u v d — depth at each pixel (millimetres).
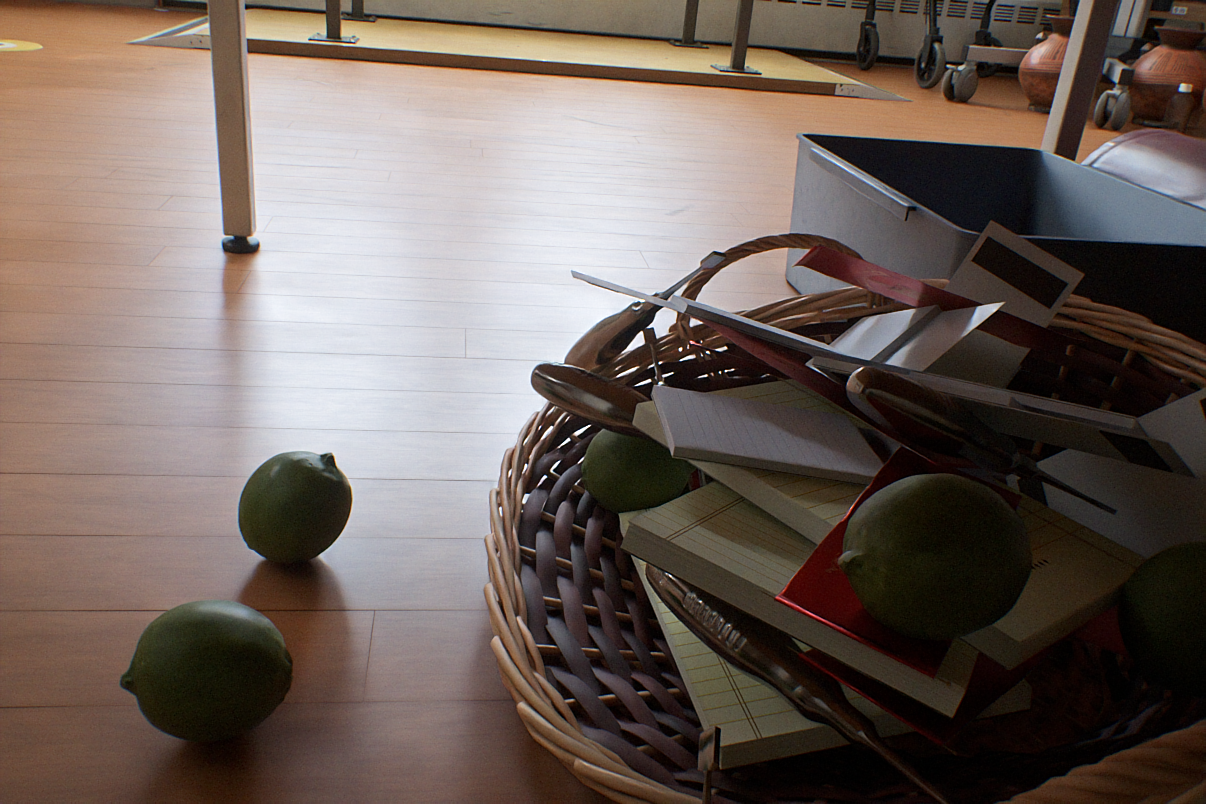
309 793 452
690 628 446
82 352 864
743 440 504
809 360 784
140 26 3089
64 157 1489
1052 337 641
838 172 1023
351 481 705
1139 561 488
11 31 2729
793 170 1879
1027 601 428
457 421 805
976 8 3898
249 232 1141
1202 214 961
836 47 3895
